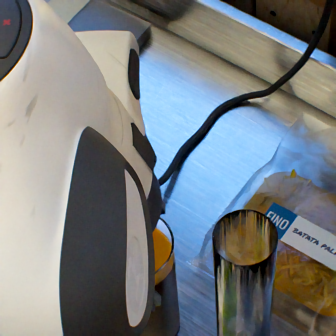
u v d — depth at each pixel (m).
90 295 0.355
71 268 0.353
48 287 0.351
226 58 0.941
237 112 0.906
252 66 0.921
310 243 0.775
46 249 0.354
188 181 0.862
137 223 0.403
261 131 0.890
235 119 0.901
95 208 0.369
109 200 0.374
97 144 0.386
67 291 0.351
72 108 0.384
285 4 0.927
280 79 0.879
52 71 0.367
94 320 0.357
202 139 0.889
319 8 0.896
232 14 0.888
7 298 0.352
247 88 0.923
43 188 0.359
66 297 0.351
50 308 0.350
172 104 0.917
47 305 0.350
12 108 0.352
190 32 0.950
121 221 0.372
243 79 0.930
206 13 0.907
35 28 0.359
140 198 0.421
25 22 0.359
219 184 0.857
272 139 0.884
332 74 0.845
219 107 0.902
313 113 0.899
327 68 0.844
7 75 0.349
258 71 0.921
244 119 0.900
